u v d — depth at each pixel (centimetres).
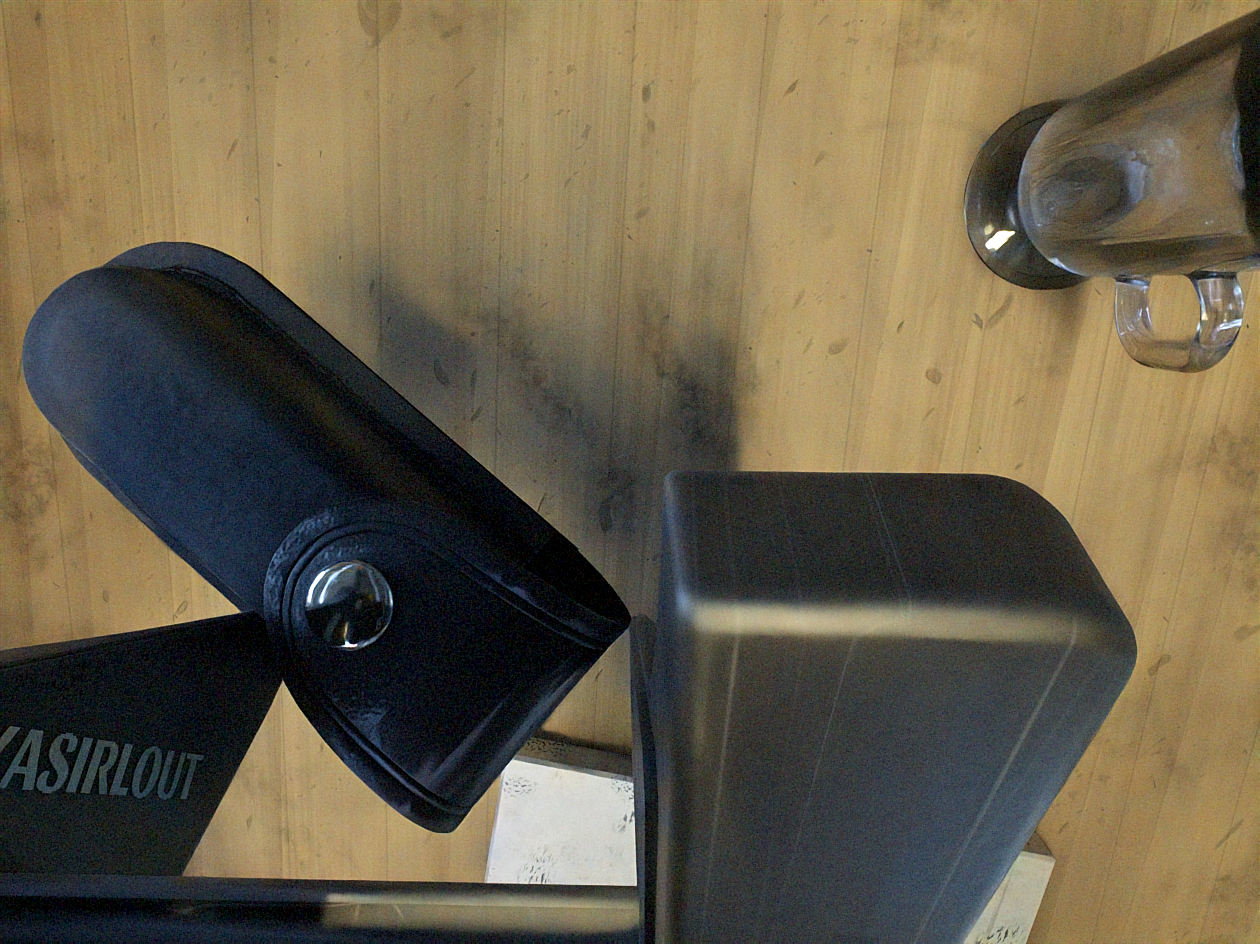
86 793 10.1
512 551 15.0
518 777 29.8
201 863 33.3
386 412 15.5
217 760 13.0
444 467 15.4
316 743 31.7
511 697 13.1
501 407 28.2
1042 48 24.8
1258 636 28.9
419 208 26.8
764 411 27.8
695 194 26.3
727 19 25.0
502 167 26.3
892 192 26.0
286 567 13.0
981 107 25.2
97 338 13.8
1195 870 31.2
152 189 27.0
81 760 10.0
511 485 28.9
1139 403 27.2
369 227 27.0
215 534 13.6
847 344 27.1
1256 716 29.6
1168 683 29.5
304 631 12.9
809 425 27.9
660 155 26.0
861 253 26.4
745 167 26.0
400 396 15.6
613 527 29.1
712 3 24.9
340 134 26.3
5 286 28.0
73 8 25.8
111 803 10.6
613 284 27.0
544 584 12.9
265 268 27.5
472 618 12.7
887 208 26.1
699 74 25.4
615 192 26.4
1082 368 27.0
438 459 15.4
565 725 31.0
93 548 30.2
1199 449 27.4
